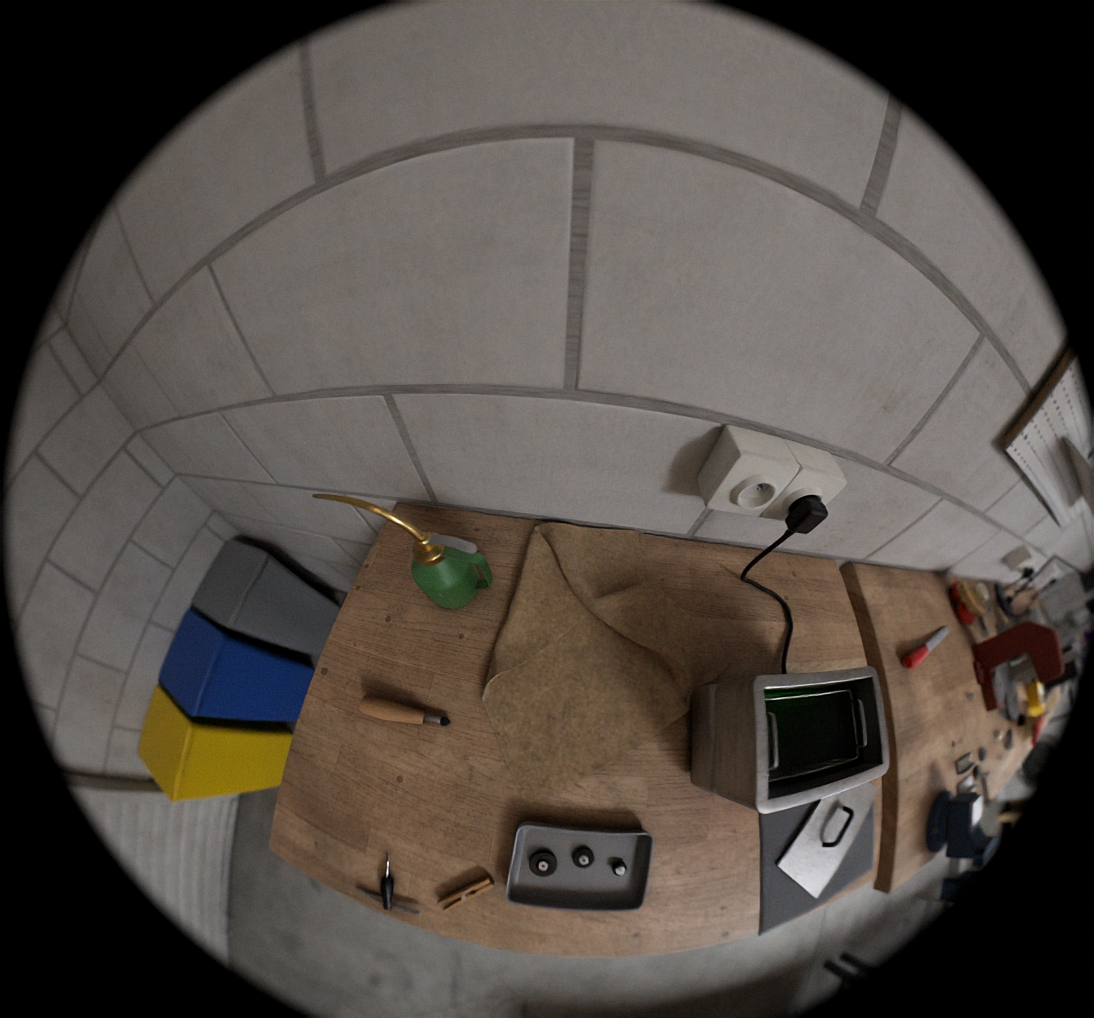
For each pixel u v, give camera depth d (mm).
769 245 124
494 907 150
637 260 161
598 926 136
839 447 246
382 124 72
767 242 123
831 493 240
